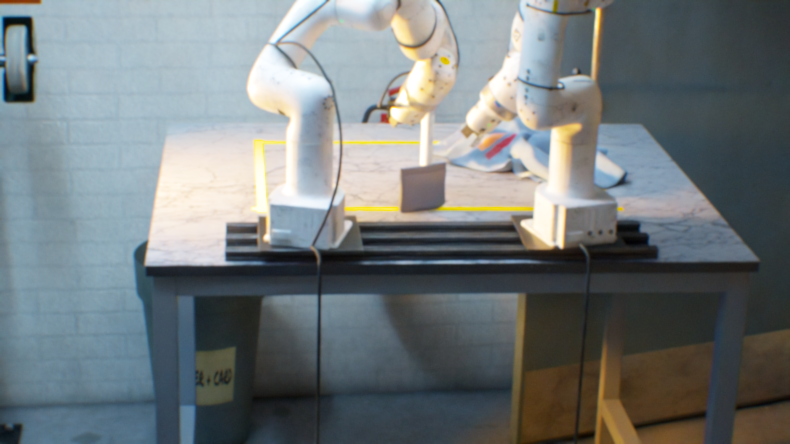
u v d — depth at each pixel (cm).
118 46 376.1
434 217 287.0
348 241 265.9
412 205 287.8
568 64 358.4
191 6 375.3
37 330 398.3
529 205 295.2
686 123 377.4
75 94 378.6
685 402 406.8
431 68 282.3
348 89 388.3
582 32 357.1
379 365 416.0
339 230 264.8
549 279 268.9
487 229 279.1
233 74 382.6
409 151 326.2
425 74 282.8
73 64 376.0
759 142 388.4
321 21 270.9
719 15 370.9
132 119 382.8
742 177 389.9
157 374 267.9
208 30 378.0
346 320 410.0
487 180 309.1
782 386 418.9
